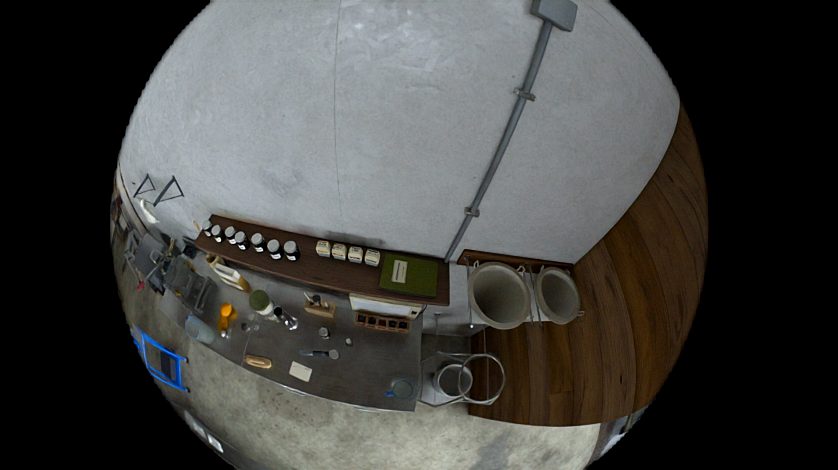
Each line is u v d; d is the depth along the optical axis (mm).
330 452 1045
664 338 243
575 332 762
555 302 880
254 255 768
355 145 554
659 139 325
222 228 809
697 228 178
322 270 795
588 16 178
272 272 749
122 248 1158
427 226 779
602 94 329
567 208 642
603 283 675
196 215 880
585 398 505
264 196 725
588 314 717
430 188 649
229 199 752
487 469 1003
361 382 941
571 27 210
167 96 311
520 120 451
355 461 1027
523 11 244
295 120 494
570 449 938
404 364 1046
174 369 782
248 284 1143
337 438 1168
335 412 1344
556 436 1163
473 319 878
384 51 363
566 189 583
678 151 258
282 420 1143
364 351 1061
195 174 638
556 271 858
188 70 281
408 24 312
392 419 1389
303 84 417
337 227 828
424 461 1105
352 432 1241
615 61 239
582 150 470
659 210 405
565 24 210
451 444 1245
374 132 522
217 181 671
